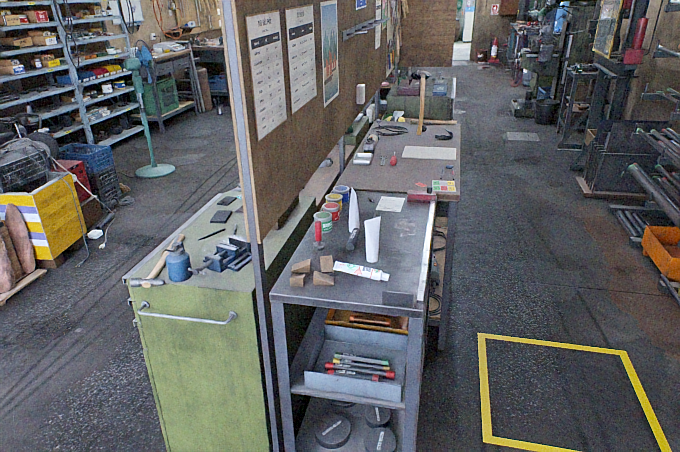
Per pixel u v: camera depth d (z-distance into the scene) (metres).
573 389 2.246
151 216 4.028
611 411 2.132
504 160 5.070
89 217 3.868
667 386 2.257
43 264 3.307
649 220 3.759
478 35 10.941
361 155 2.586
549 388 2.253
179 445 1.875
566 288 2.967
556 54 6.305
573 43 6.212
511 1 10.432
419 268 1.580
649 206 3.264
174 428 1.837
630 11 4.073
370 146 2.615
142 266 1.642
